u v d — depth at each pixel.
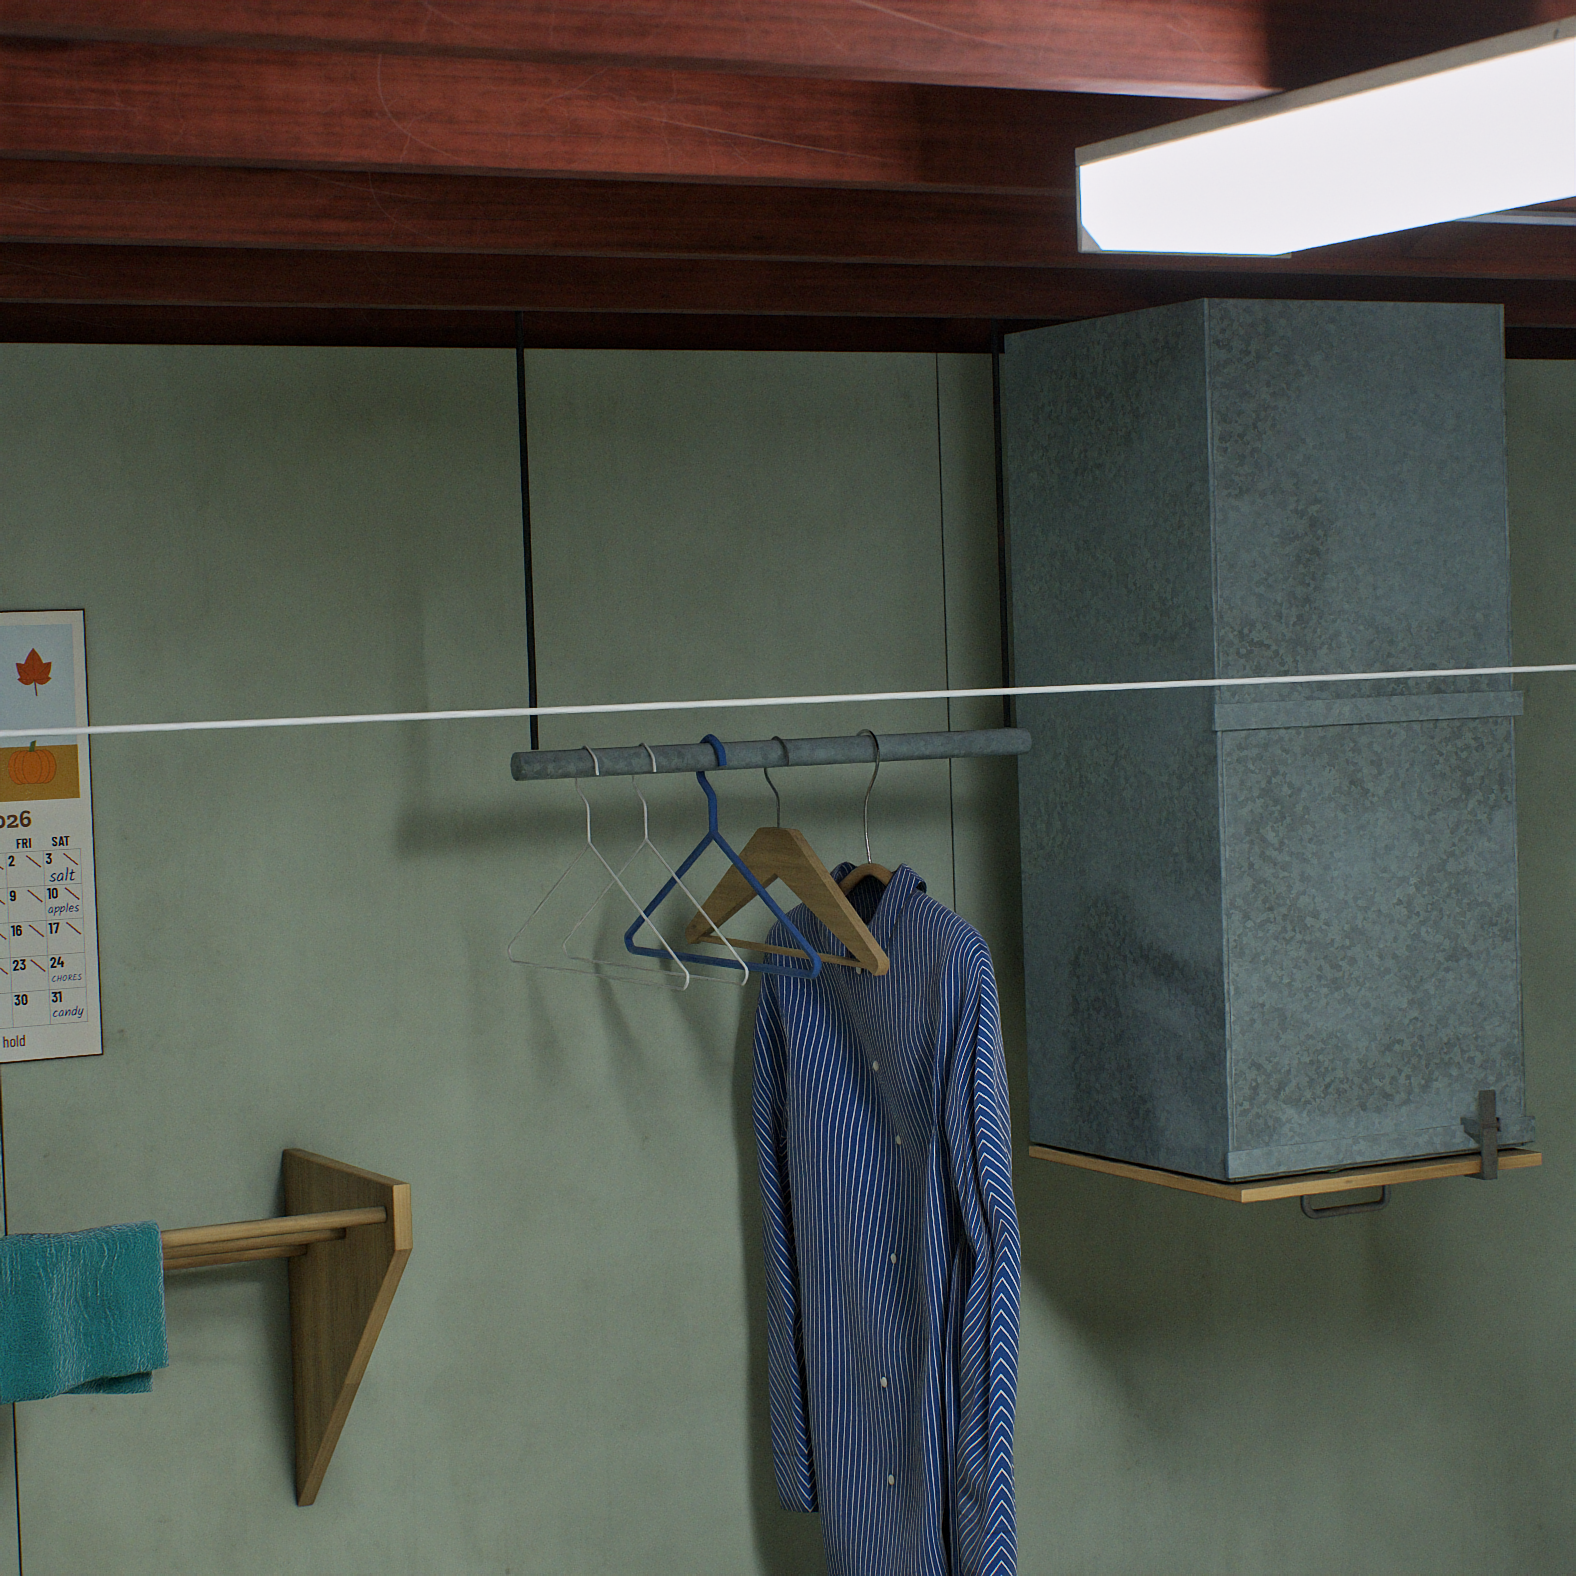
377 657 3.504
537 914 3.591
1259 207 2.106
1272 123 2.072
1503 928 3.448
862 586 3.764
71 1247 3.067
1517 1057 3.459
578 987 3.614
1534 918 4.208
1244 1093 3.304
